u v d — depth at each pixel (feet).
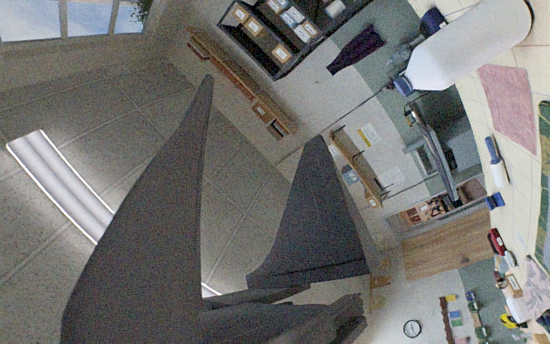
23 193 2.308
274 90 7.487
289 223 0.356
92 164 3.817
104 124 4.420
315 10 5.161
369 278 10.722
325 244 0.294
